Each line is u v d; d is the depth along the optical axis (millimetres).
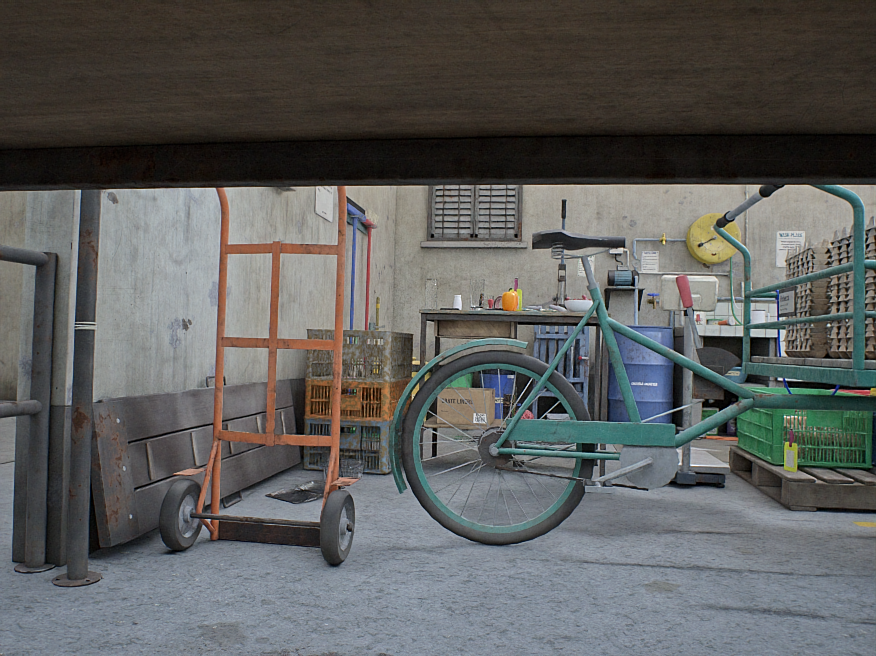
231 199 2736
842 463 2911
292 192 3394
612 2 310
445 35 349
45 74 411
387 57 378
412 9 323
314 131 516
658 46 354
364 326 4820
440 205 5670
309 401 3295
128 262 2063
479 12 324
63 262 1812
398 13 327
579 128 491
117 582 1694
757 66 373
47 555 1791
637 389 4903
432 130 506
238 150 546
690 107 441
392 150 527
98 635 1383
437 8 321
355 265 4555
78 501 1684
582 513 2580
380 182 536
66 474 1805
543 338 5091
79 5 323
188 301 2423
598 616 1575
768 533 2337
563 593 1722
